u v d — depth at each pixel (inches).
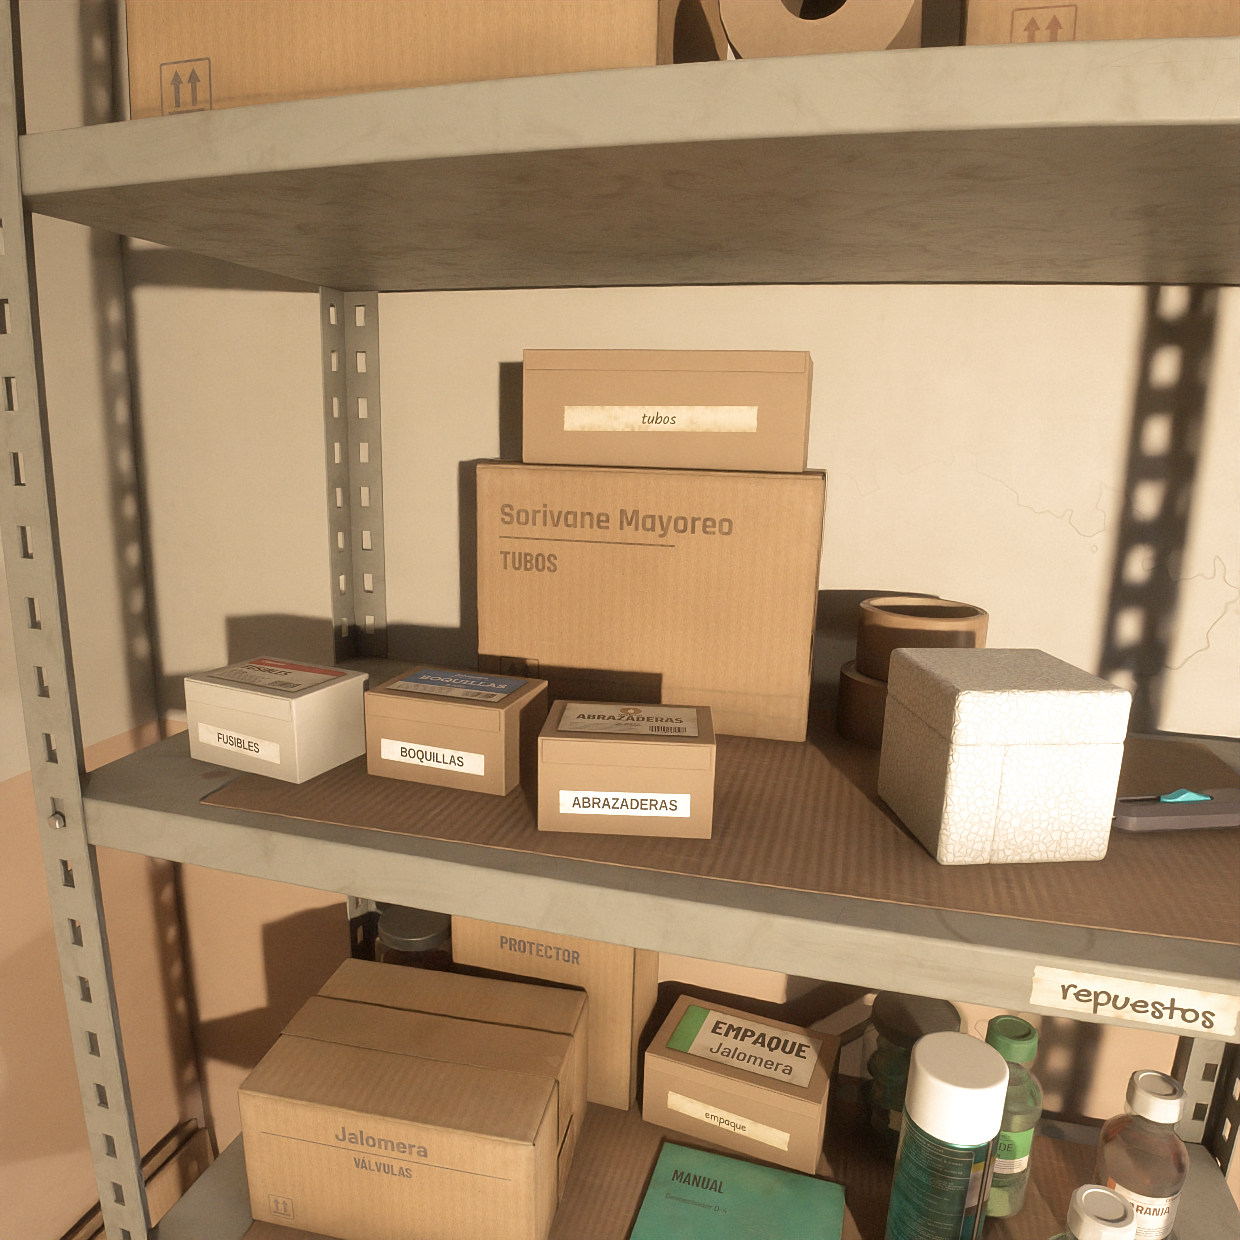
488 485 25.71
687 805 18.82
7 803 30.90
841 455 28.12
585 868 17.71
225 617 35.76
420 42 17.00
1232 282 23.39
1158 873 17.74
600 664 26.05
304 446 33.20
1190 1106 28.56
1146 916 16.09
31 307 19.17
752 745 24.77
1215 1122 28.44
